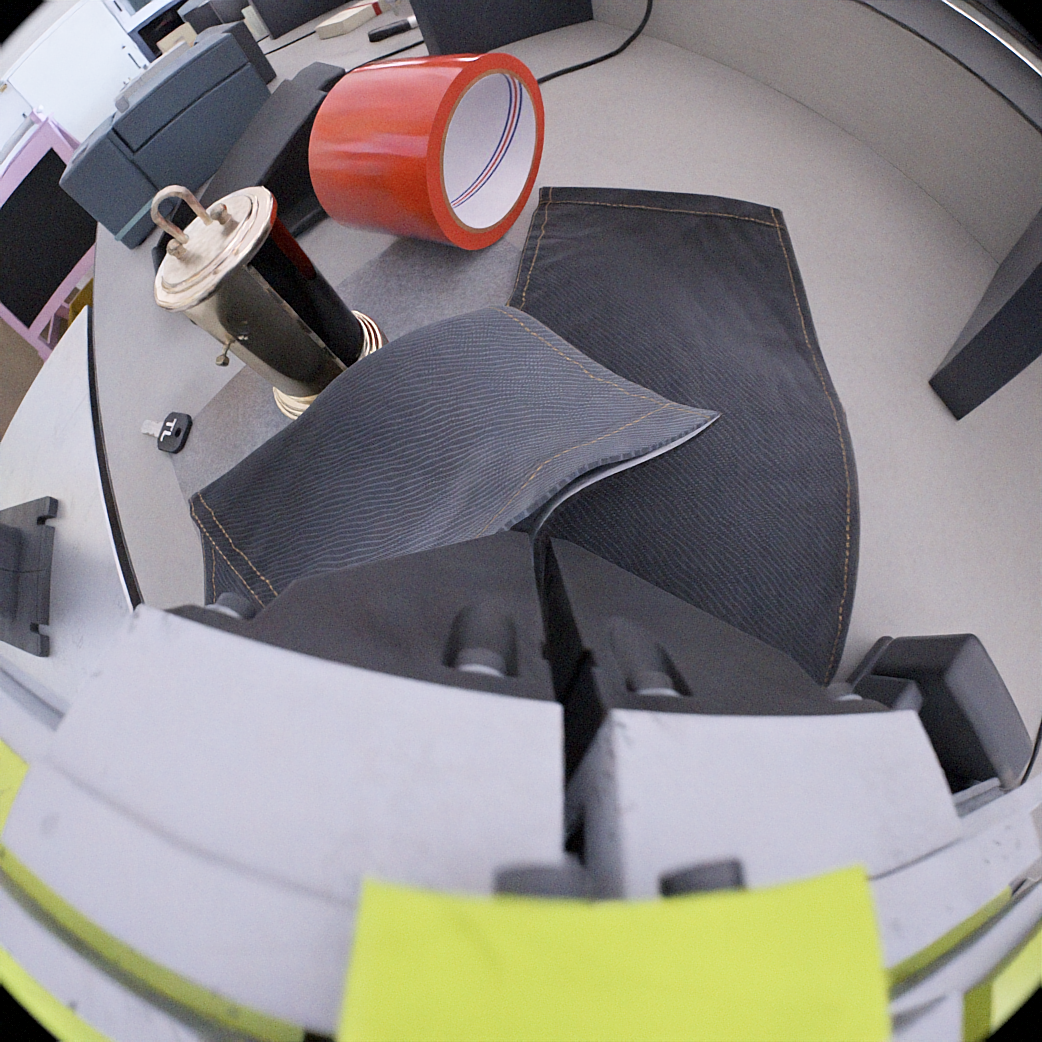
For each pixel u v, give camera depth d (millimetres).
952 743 101
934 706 102
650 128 229
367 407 158
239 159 213
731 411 159
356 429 157
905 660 117
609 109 239
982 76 65
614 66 255
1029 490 147
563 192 218
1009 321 102
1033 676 126
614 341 169
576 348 171
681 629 66
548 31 286
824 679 141
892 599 154
